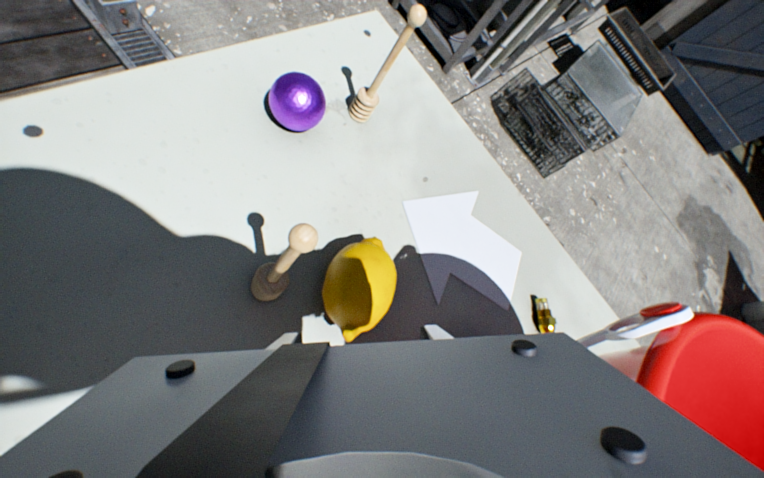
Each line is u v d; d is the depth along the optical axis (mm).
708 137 3146
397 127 325
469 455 52
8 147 187
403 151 318
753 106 2850
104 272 188
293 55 298
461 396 67
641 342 1796
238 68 269
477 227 327
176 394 70
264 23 1377
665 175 2636
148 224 205
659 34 3026
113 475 50
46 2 1032
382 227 280
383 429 58
